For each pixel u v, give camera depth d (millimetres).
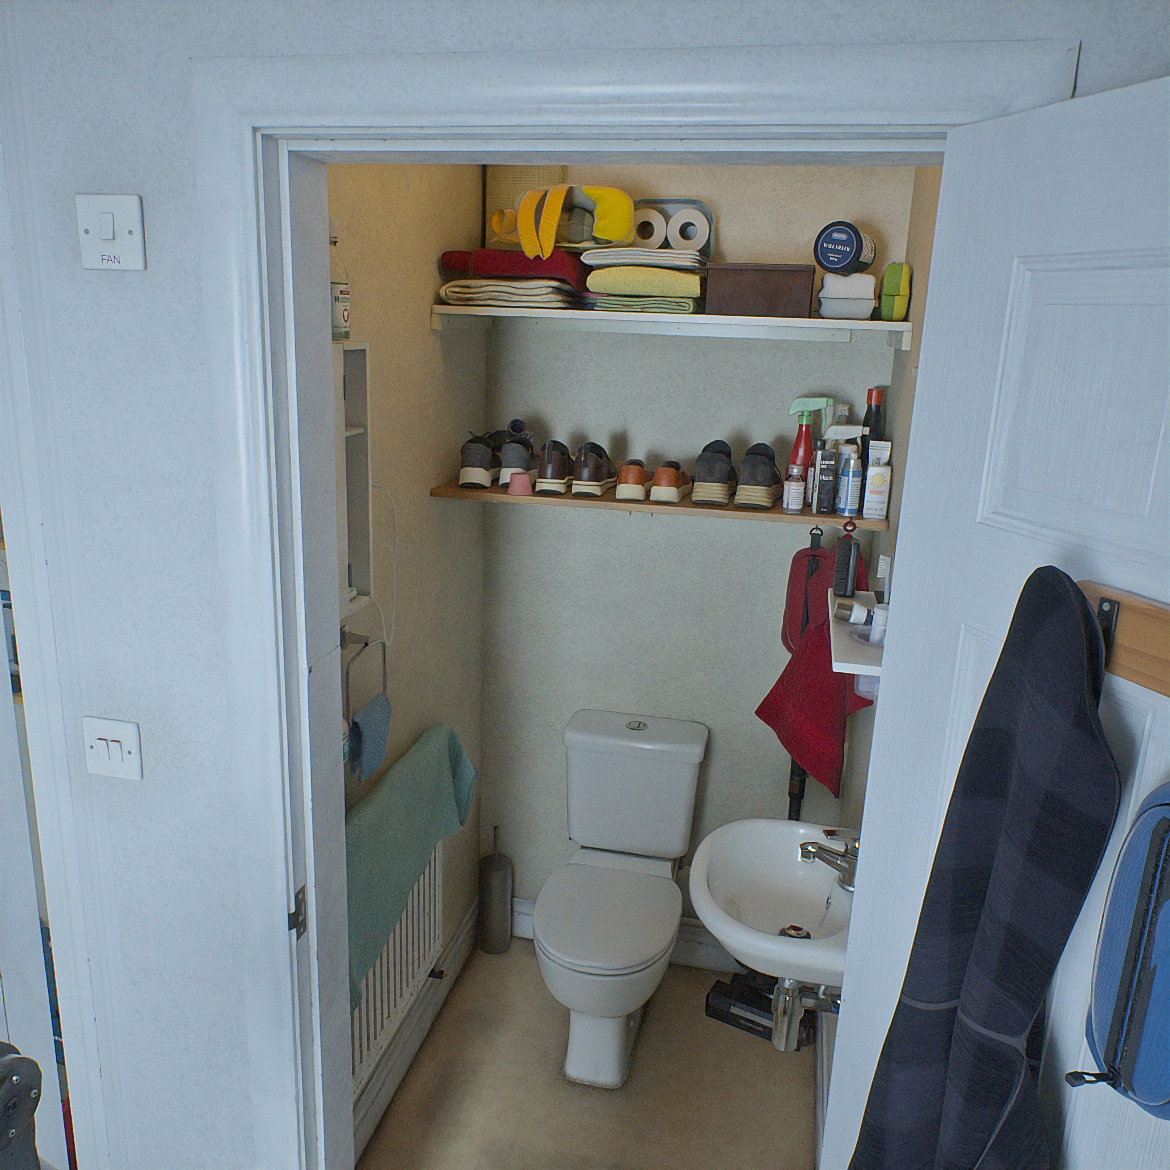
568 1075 2420
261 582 1248
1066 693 708
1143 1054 703
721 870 1785
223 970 1434
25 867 1432
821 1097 2263
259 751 1308
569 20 1018
